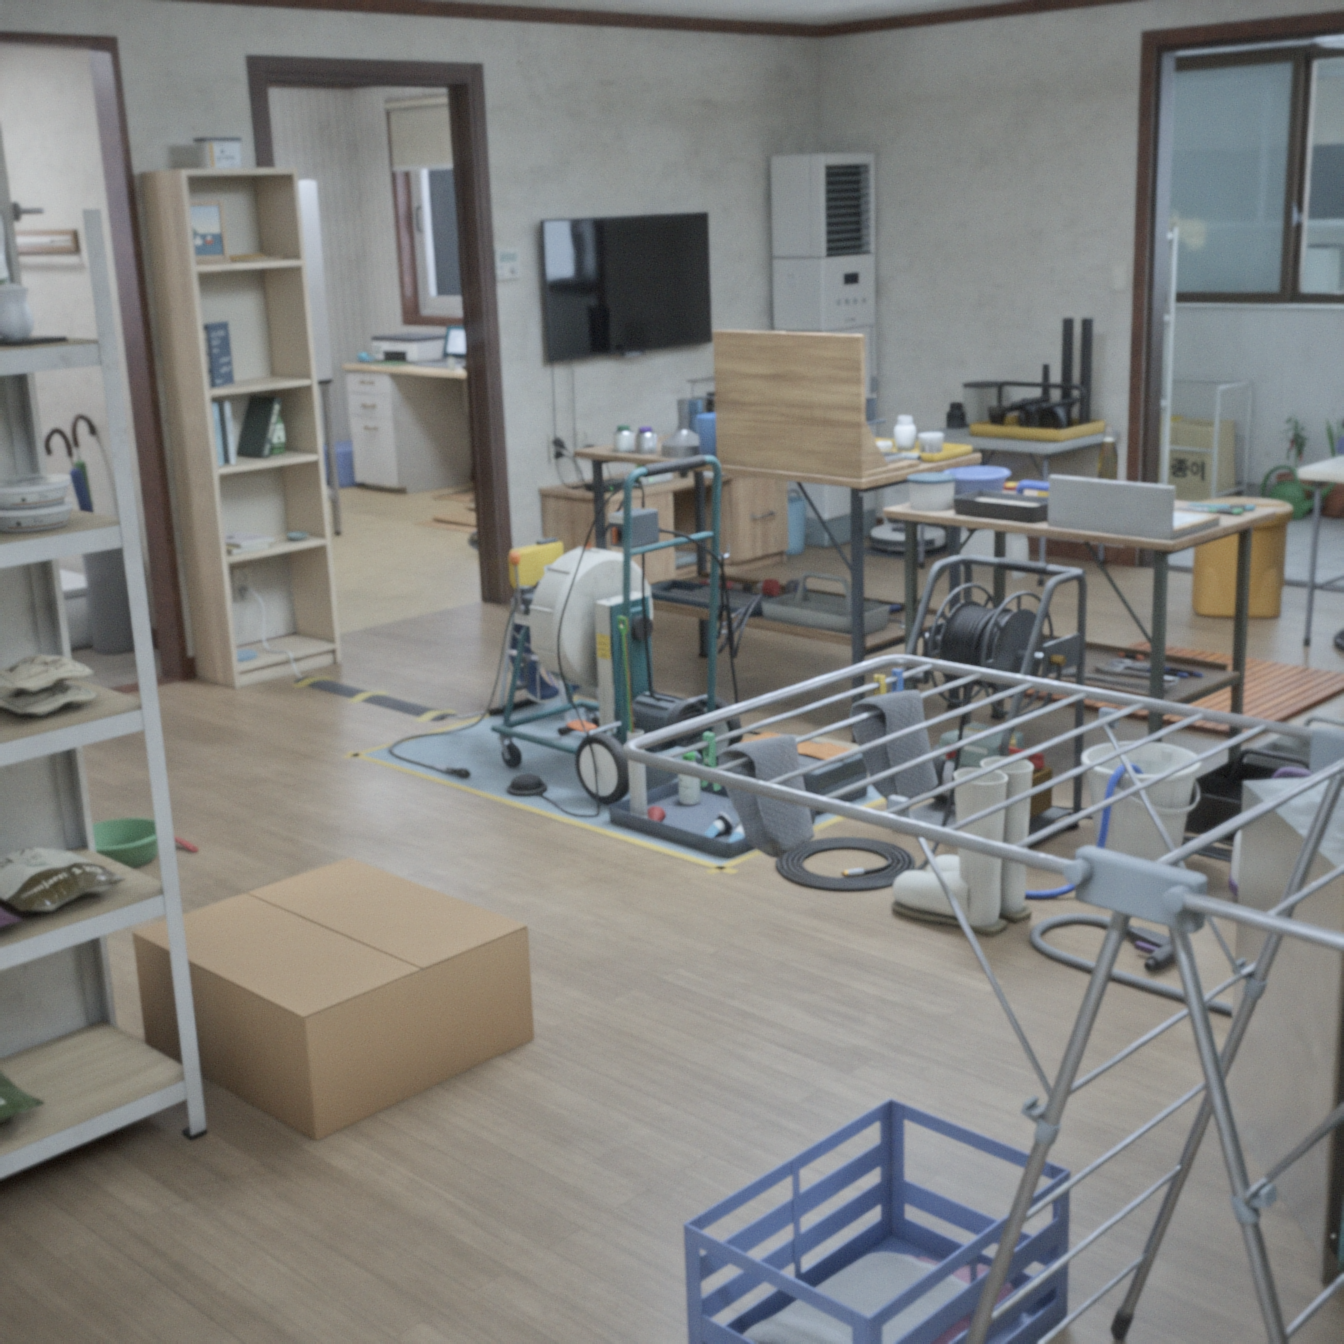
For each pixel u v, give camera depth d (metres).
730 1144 3.099
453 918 3.499
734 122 7.837
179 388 5.989
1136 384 7.387
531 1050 3.466
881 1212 2.779
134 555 2.918
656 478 7.327
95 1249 2.860
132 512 2.903
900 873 4.265
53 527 2.860
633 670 4.961
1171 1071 3.299
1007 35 7.477
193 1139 3.179
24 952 2.891
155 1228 2.912
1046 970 3.737
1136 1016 3.519
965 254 7.842
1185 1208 2.863
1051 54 7.354
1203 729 5.288
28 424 3.100
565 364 7.348
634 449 5.753
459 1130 3.179
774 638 6.587
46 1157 2.979
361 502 9.934
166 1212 2.957
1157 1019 3.504
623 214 7.450
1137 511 4.482
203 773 5.247
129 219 5.877
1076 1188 2.929
